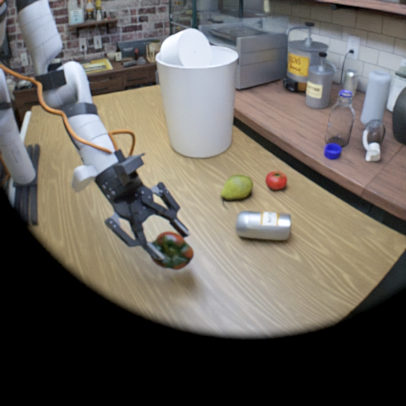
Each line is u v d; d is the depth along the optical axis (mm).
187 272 355
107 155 325
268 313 263
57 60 1650
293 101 1120
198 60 780
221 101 727
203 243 441
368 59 1171
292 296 303
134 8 2183
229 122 786
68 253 299
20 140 441
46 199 428
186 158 750
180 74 666
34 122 769
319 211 542
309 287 321
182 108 699
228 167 723
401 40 1011
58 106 339
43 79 310
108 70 1774
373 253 378
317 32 1416
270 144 926
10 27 1423
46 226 341
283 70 1353
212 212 541
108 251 355
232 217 529
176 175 666
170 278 331
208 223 503
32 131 705
